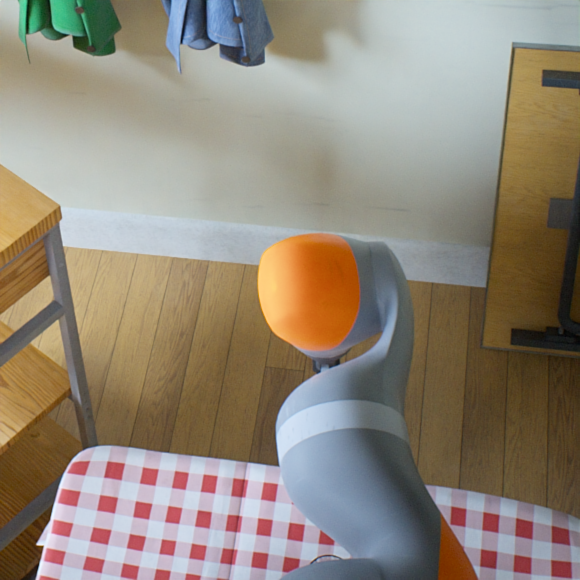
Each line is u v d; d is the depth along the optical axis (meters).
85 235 3.660
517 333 3.294
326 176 3.360
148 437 3.296
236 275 3.584
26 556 3.055
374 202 3.385
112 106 3.350
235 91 3.237
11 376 2.861
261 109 3.258
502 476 3.137
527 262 3.217
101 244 3.671
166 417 3.327
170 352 3.448
